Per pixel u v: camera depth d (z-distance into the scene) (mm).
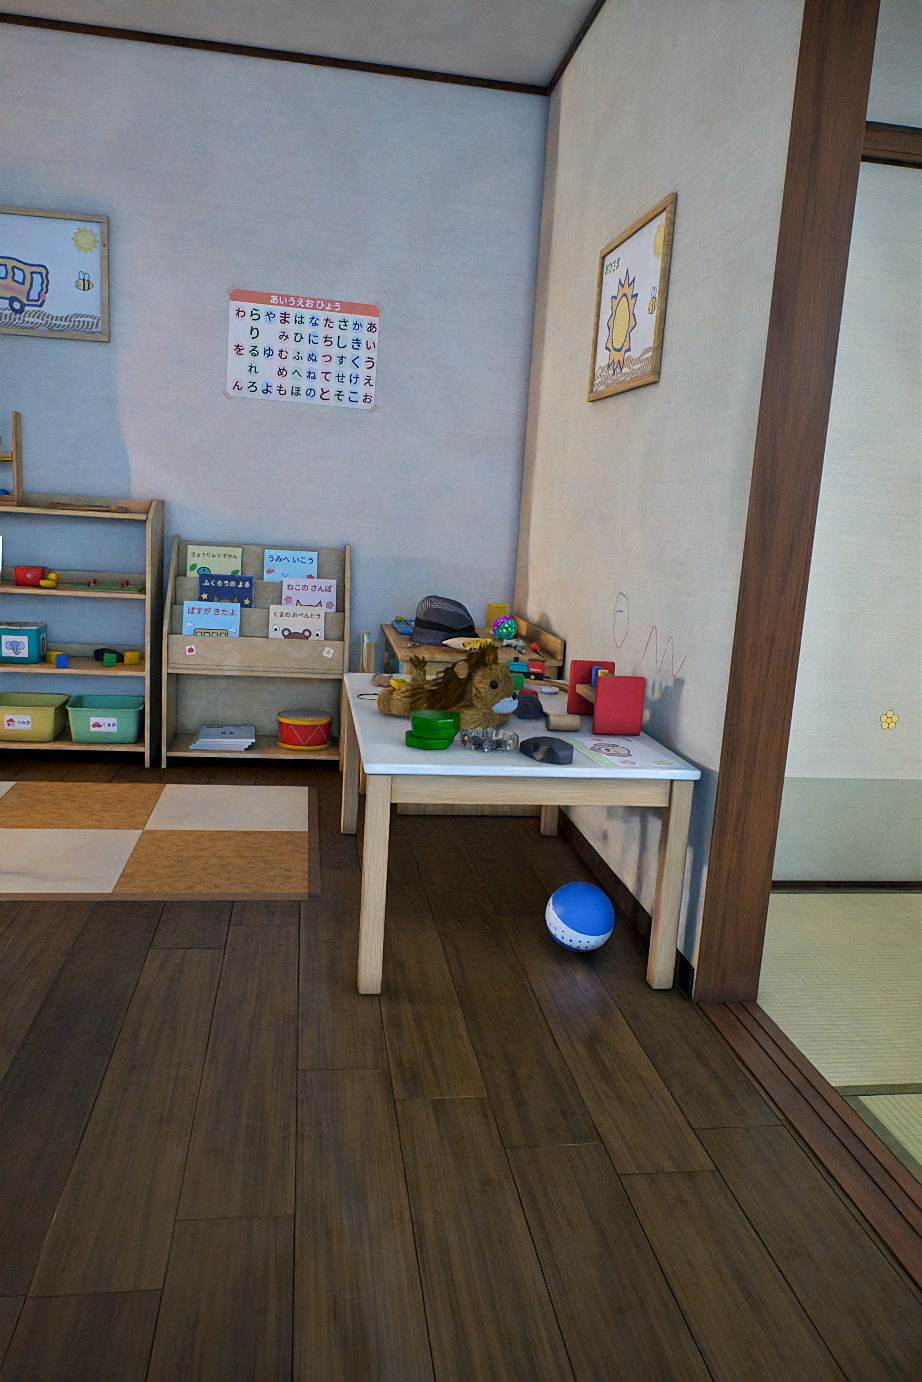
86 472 3423
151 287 3347
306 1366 1060
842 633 2476
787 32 1686
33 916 2128
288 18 3045
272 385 3464
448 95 3380
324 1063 1638
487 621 3607
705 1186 1392
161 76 3236
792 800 2540
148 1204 1287
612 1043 1758
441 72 3352
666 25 2281
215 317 3396
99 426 3402
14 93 3180
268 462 3511
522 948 2122
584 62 2982
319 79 3310
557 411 3164
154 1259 1195
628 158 2527
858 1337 1145
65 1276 1161
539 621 3310
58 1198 1288
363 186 3392
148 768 3330
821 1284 1223
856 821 2580
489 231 3483
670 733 2109
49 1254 1193
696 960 1934
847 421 2376
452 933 2175
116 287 3331
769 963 2115
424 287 3483
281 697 3655
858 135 1665
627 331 2468
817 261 1693
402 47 3188
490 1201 1334
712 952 1909
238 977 1914
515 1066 1665
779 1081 1667
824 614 2459
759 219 1768
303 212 3378
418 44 3161
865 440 2392
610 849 2484
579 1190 1367
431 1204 1321
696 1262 1247
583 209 2937
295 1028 1741
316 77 3307
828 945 2228
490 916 2281
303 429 3508
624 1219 1315
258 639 3328
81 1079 1551
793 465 1754
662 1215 1328
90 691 3561
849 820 2576
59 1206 1274
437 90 3372
